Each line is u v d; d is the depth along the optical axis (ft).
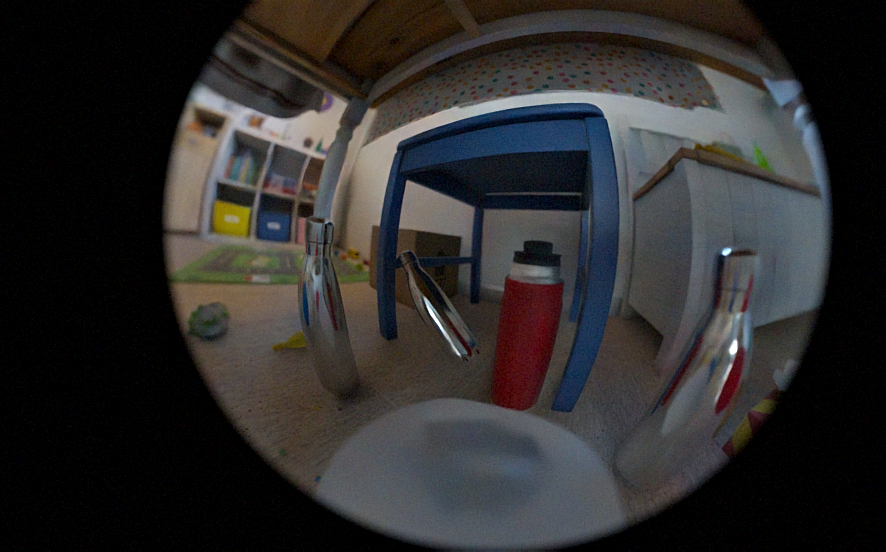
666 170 0.898
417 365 0.808
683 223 0.711
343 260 3.004
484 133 0.871
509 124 0.825
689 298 0.553
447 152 0.951
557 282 0.624
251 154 1.155
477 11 0.604
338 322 0.436
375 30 0.580
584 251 1.742
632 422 0.278
